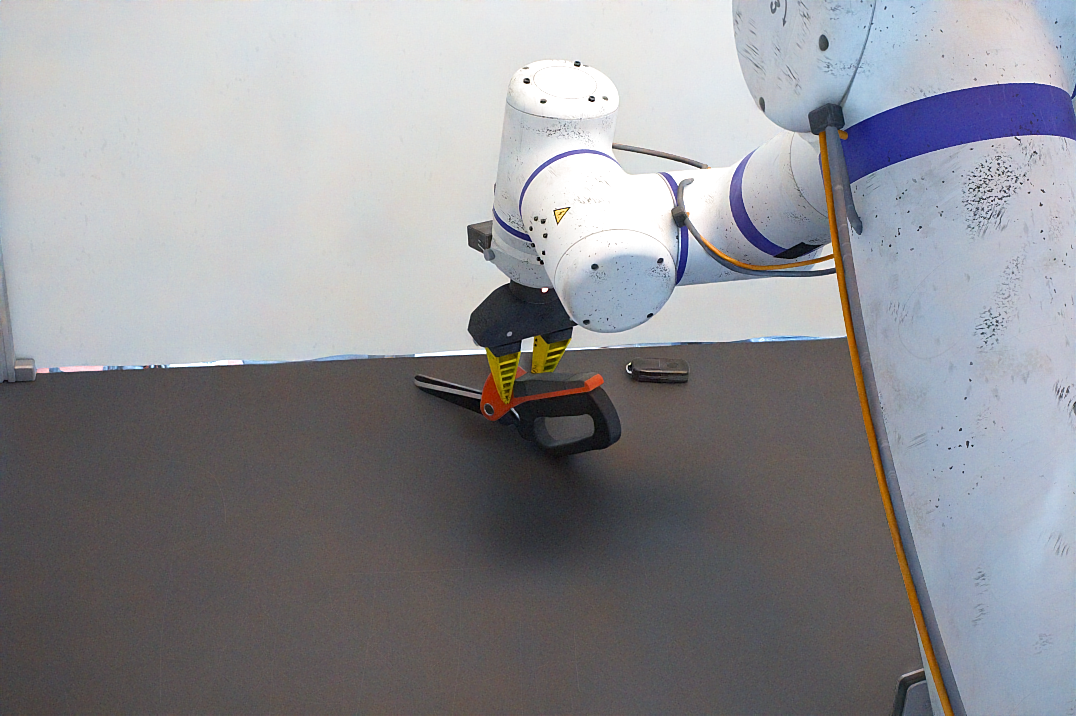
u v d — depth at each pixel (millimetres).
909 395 789
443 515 1566
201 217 1717
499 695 1344
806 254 1371
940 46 795
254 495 1580
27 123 1636
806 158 1218
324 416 1714
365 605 1439
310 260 1759
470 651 1391
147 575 1461
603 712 1332
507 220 1502
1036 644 742
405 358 1831
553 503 1593
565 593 1468
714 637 1424
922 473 784
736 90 1755
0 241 1680
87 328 1760
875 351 811
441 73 1684
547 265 1382
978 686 758
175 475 1603
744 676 1380
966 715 729
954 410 771
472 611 1439
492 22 1671
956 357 773
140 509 1550
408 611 1435
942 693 734
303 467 1627
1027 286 769
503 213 1504
